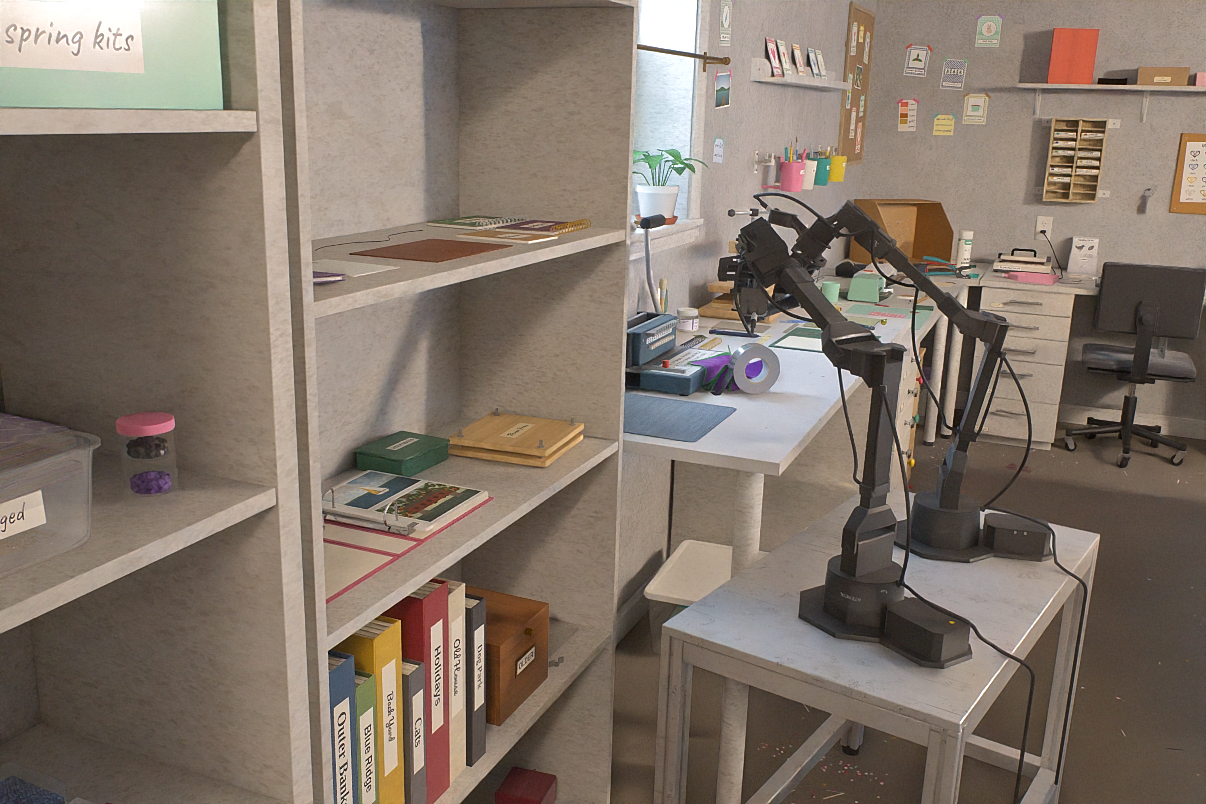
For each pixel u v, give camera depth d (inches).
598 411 78.99
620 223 75.01
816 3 170.41
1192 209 201.11
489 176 78.13
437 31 74.08
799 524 128.80
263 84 38.77
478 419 83.12
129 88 34.46
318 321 66.33
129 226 42.34
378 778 56.36
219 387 42.41
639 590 128.13
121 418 40.08
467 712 64.53
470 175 78.71
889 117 218.69
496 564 85.61
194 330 42.25
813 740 94.92
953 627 65.69
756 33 143.15
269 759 46.03
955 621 66.48
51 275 44.59
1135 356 184.45
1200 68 195.99
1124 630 129.75
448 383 81.48
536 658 73.66
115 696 49.00
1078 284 193.15
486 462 73.24
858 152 215.09
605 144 74.14
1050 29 203.93
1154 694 115.44
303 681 45.55
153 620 46.89
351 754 53.12
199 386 42.80
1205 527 163.61
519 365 80.70
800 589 75.41
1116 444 204.29
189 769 48.17
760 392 96.12
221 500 40.90
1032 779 99.97
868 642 68.13
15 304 45.80
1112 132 203.79
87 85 33.11
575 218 76.25
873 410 67.92
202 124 36.52
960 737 59.90
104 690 49.21
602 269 76.33
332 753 51.60
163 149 40.82
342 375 69.26
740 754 86.74
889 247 78.48
